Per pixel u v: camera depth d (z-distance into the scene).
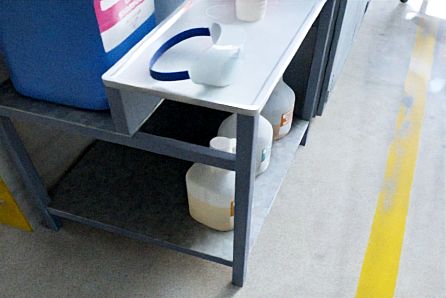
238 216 0.972
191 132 1.508
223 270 1.271
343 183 1.511
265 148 1.280
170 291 1.224
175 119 1.559
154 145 0.890
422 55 2.098
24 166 1.138
